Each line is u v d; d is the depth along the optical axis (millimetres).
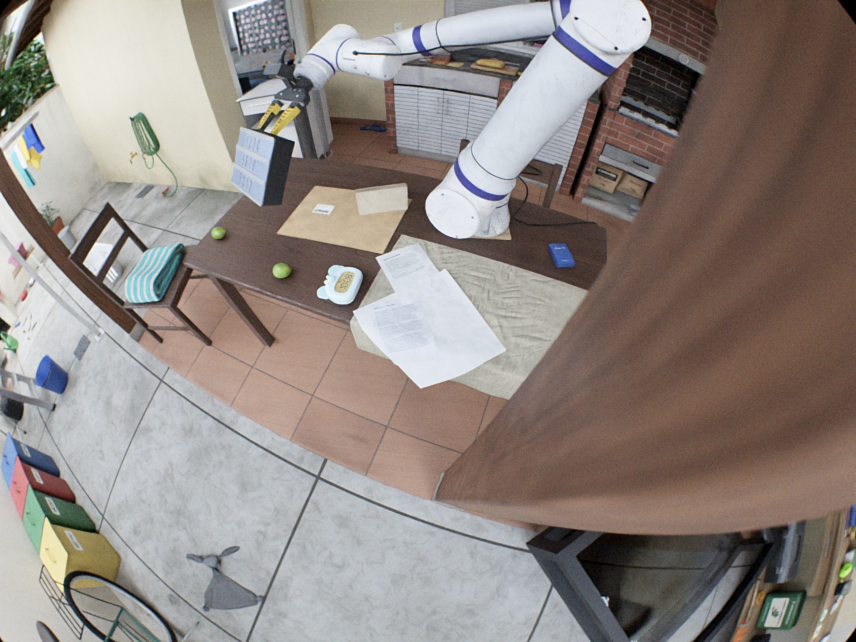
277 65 529
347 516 1263
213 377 1580
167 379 1557
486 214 815
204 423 1444
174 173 2462
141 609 801
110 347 1649
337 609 1025
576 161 2103
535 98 481
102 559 795
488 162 655
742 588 585
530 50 1876
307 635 935
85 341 1659
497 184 705
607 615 676
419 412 1519
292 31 2012
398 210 1132
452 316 903
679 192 79
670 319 74
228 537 1154
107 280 1845
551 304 932
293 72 566
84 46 937
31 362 1512
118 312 1467
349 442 1439
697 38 898
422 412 1520
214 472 1317
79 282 1121
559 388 167
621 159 1886
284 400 1533
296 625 958
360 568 1139
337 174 1270
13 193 505
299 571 1110
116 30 917
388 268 993
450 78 1897
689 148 71
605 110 1656
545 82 445
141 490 1200
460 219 808
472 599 1066
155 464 1292
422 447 1434
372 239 1055
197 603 928
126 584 863
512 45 1885
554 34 377
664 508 60
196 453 1356
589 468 94
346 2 1813
